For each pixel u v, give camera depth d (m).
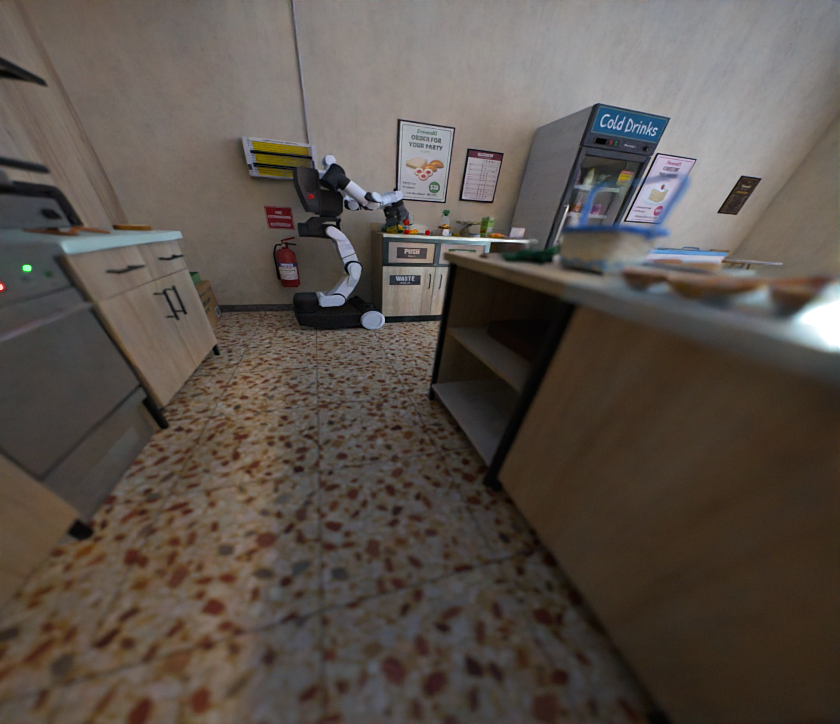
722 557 0.379
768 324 0.323
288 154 1.998
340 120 2.054
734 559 0.367
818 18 2.415
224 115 1.895
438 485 1.002
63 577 0.698
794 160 3.213
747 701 0.371
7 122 1.321
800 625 0.318
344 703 0.538
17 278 0.661
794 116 2.894
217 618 0.642
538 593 0.717
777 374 0.313
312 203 1.868
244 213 2.247
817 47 2.552
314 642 0.613
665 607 0.457
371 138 2.160
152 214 2.112
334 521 0.863
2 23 1.353
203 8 1.619
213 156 2.003
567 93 2.296
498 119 2.286
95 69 1.654
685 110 2.598
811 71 2.666
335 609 0.667
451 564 0.769
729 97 2.625
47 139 1.515
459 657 0.603
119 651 0.586
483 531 0.857
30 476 0.633
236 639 0.612
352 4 1.744
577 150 2.039
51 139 1.539
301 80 1.874
